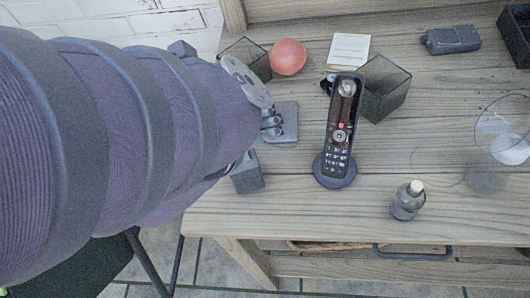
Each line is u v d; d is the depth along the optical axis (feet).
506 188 1.665
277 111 2.138
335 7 2.516
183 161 0.443
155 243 4.886
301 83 2.272
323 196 1.809
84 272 2.492
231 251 2.490
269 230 1.759
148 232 4.999
